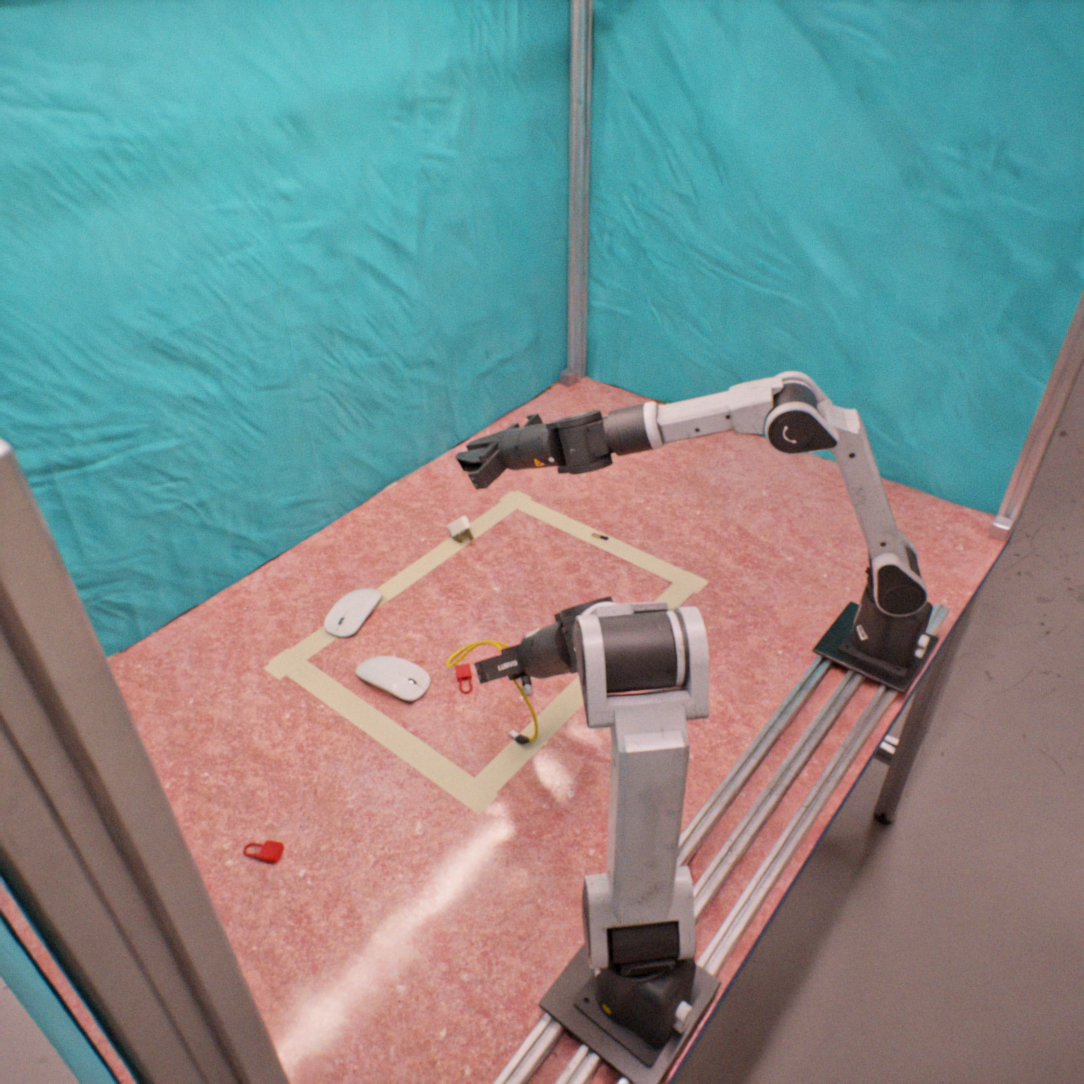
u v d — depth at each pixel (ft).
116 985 0.653
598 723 2.143
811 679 3.935
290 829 3.452
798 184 4.763
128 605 4.170
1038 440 4.534
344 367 4.676
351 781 3.624
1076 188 3.992
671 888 2.432
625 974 2.599
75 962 0.615
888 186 4.476
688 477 5.329
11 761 0.514
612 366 6.180
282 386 4.381
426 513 5.084
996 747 6.994
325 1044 2.835
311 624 4.366
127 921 0.669
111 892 0.645
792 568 4.641
